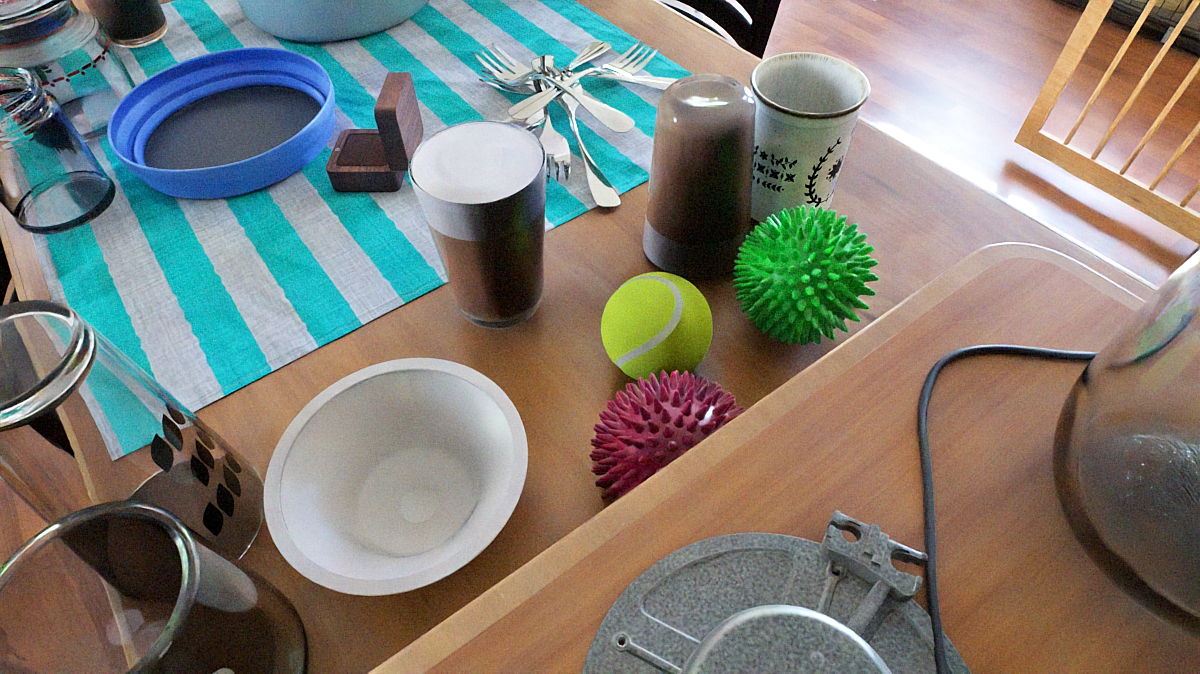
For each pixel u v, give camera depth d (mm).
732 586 240
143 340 462
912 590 229
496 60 665
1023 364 295
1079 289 320
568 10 722
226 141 587
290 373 442
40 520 1380
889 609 232
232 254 510
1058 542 247
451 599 351
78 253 516
